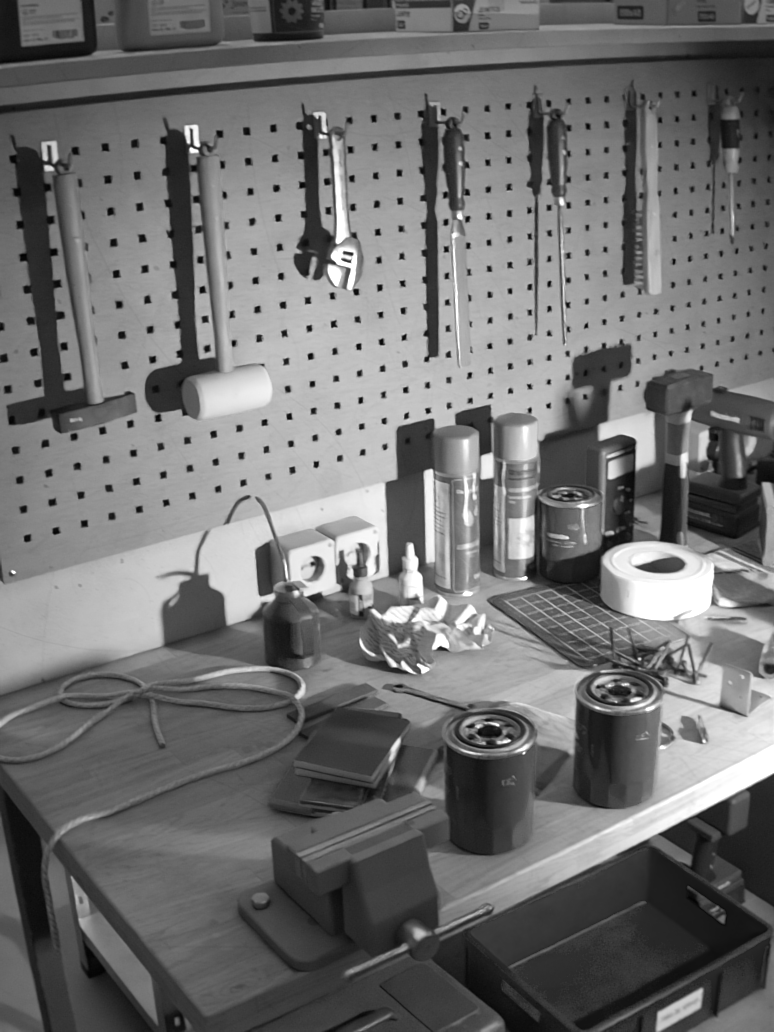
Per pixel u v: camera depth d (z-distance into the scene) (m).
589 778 1.415
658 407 1.922
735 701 1.585
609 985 2.068
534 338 1.998
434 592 1.945
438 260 1.857
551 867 1.346
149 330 1.667
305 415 1.808
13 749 1.573
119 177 1.560
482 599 1.916
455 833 1.360
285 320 1.747
